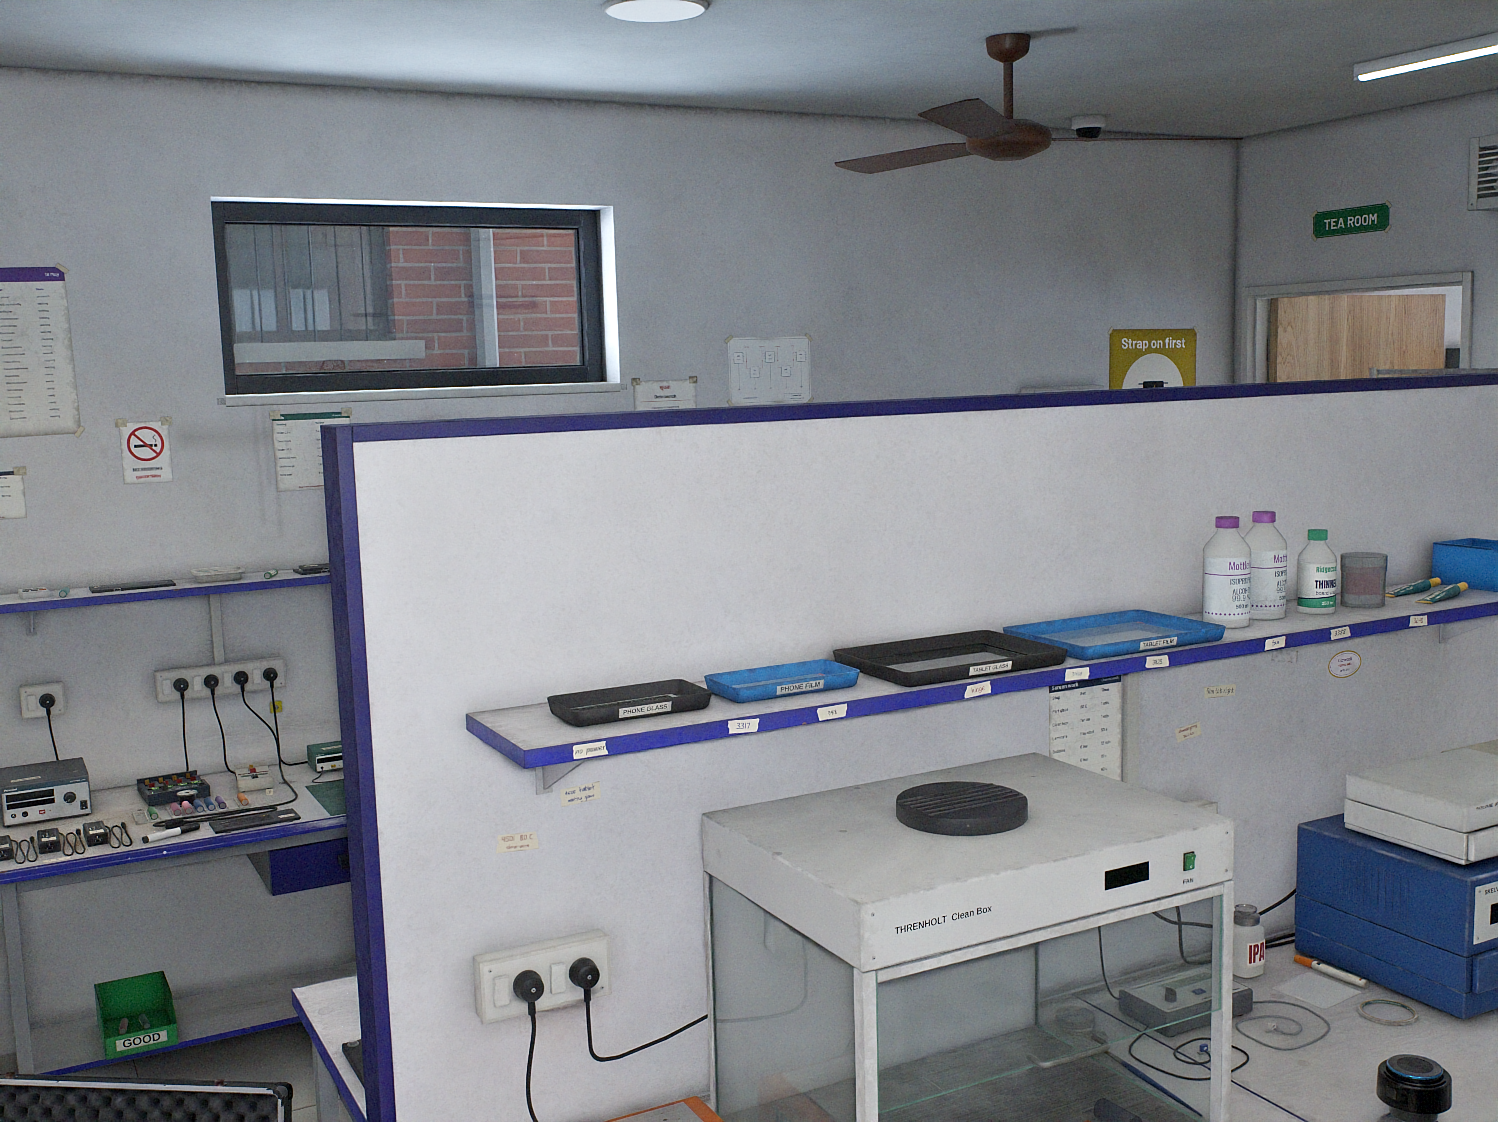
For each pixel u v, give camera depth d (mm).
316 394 4120
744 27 3486
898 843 1846
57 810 3691
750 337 4726
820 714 1895
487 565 1899
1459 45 3878
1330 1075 2140
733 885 1926
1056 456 2308
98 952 4009
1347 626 2332
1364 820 2455
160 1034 3776
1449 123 4809
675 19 3332
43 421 3809
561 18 3343
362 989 1937
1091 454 2340
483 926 1948
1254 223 5554
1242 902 2605
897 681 1993
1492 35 3795
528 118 4317
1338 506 2611
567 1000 1979
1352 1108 2046
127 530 3931
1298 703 2617
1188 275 5550
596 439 1950
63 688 3867
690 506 2024
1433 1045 2222
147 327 3901
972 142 3677
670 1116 1917
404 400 4236
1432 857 2356
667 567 2017
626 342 4532
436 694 1886
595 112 4409
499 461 1892
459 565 1882
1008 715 2318
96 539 3898
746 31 3529
